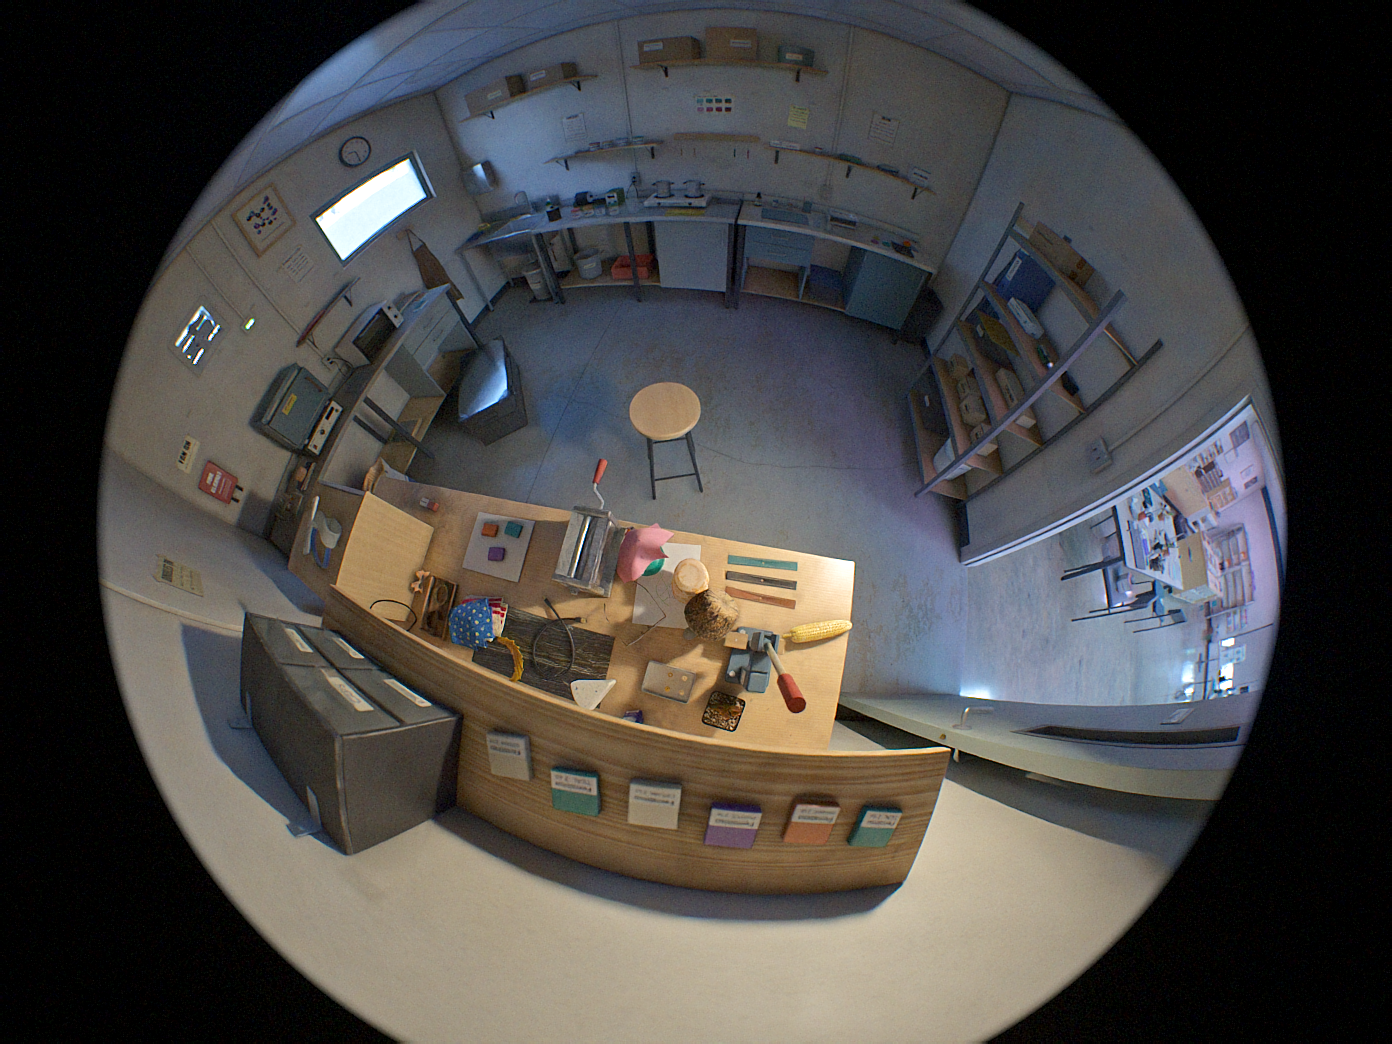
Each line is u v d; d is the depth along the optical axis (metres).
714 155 1.540
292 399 0.864
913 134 0.863
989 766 0.584
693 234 1.918
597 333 2.523
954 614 1.673
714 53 0.568
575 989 0.068
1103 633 1.434
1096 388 0.666
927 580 1.756
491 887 0.163
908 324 2.269
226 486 0.623
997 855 0.194
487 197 1.825
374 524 0.719
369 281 1.302
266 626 0.199
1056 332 0.850
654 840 0.273
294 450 1.167
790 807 0.283
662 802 0.279
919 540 1.842
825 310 2.585
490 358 2.040
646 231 2.351
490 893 0.153
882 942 0.118
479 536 0.971
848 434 2.105
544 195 1.921
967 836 0.282
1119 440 0.570
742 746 0.315
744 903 0.222
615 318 2.585
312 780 0.110
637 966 0.111
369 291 1.350
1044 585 1.667
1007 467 1.397
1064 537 1.778
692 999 0.075
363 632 0.354
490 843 0.235
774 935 0.162
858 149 1.187
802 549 1.854
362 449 1.829
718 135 1.345
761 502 1.956
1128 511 1.069
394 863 0.121
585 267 2.420
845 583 0.897
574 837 0.272
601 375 2.340
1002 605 1.658
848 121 0.978
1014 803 0.329
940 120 0.628
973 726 0.637
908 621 1.684
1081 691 1.312
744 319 2.523
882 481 1.983
